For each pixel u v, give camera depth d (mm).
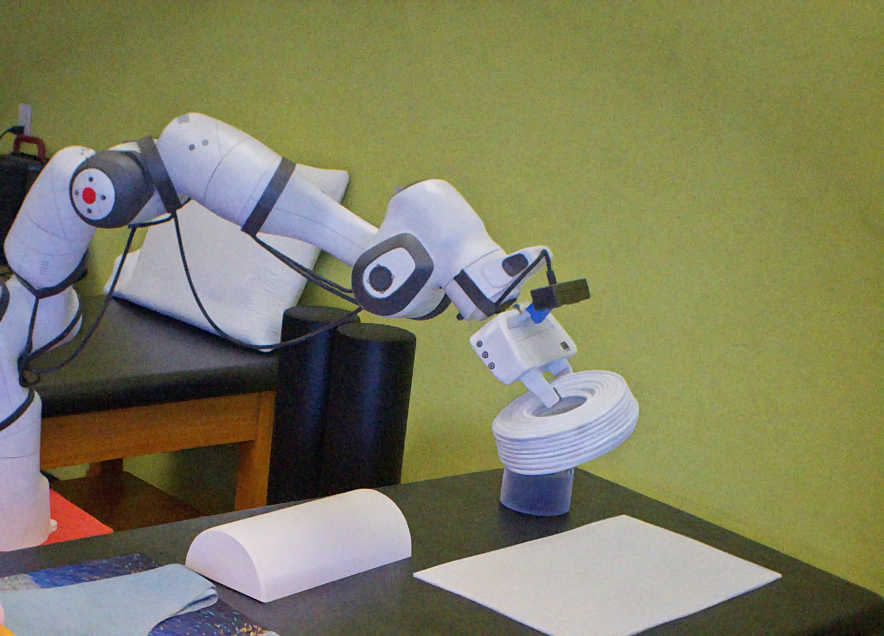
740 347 2560
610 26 2622
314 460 3018
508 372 1770
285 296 3259
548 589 2145
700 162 2541
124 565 2081
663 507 2572
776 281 2475
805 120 2360
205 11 3518
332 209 1966
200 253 3389
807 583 2299
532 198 2855
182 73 3634
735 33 2423
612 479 2842
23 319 2155
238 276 3290
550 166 2804
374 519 2176
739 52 2426
